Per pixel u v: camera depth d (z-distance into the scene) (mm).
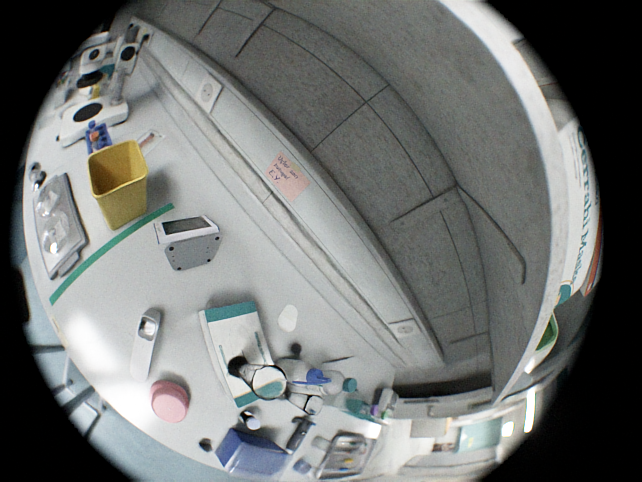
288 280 502
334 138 310
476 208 174
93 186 140
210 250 341
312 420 325
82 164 167
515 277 98
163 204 334
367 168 317
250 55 251
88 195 184
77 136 129
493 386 184
